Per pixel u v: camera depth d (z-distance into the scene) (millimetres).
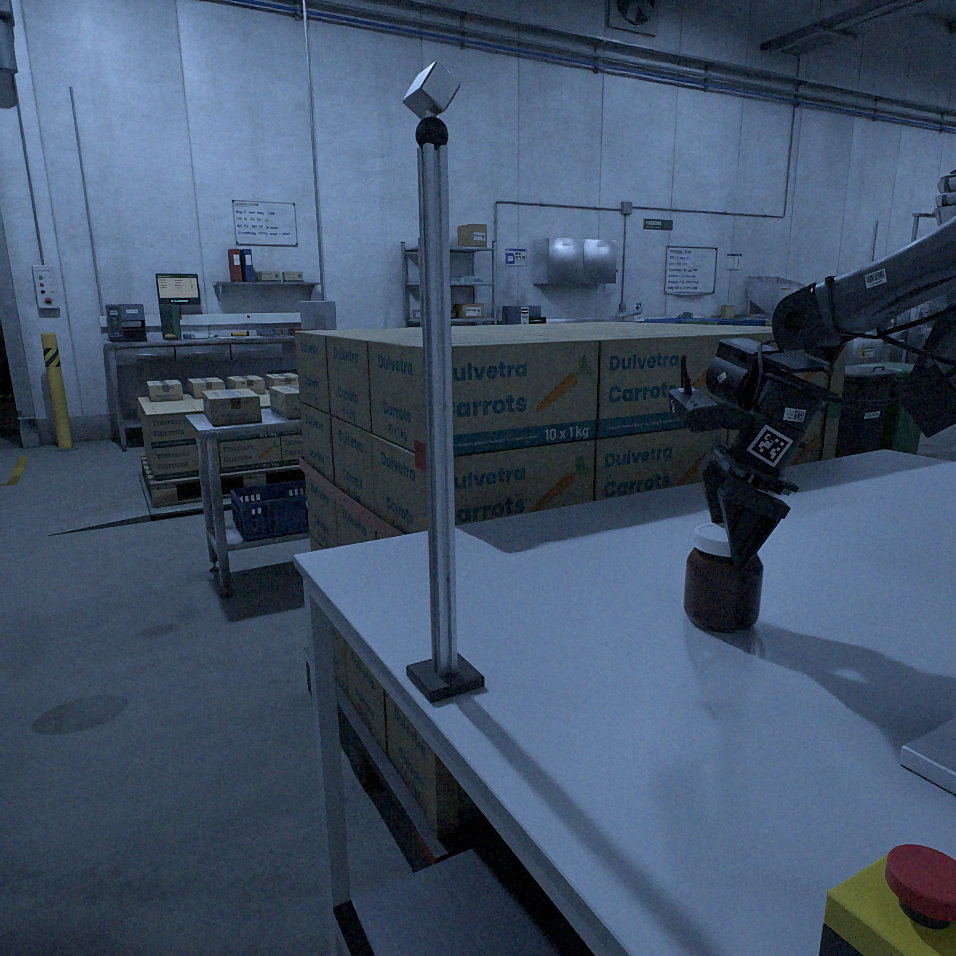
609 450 1449
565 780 558
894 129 10844
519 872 1256
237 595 3023
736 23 8985
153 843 1637
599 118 8327
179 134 6311
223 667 2426
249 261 6608
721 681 700
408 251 7503
